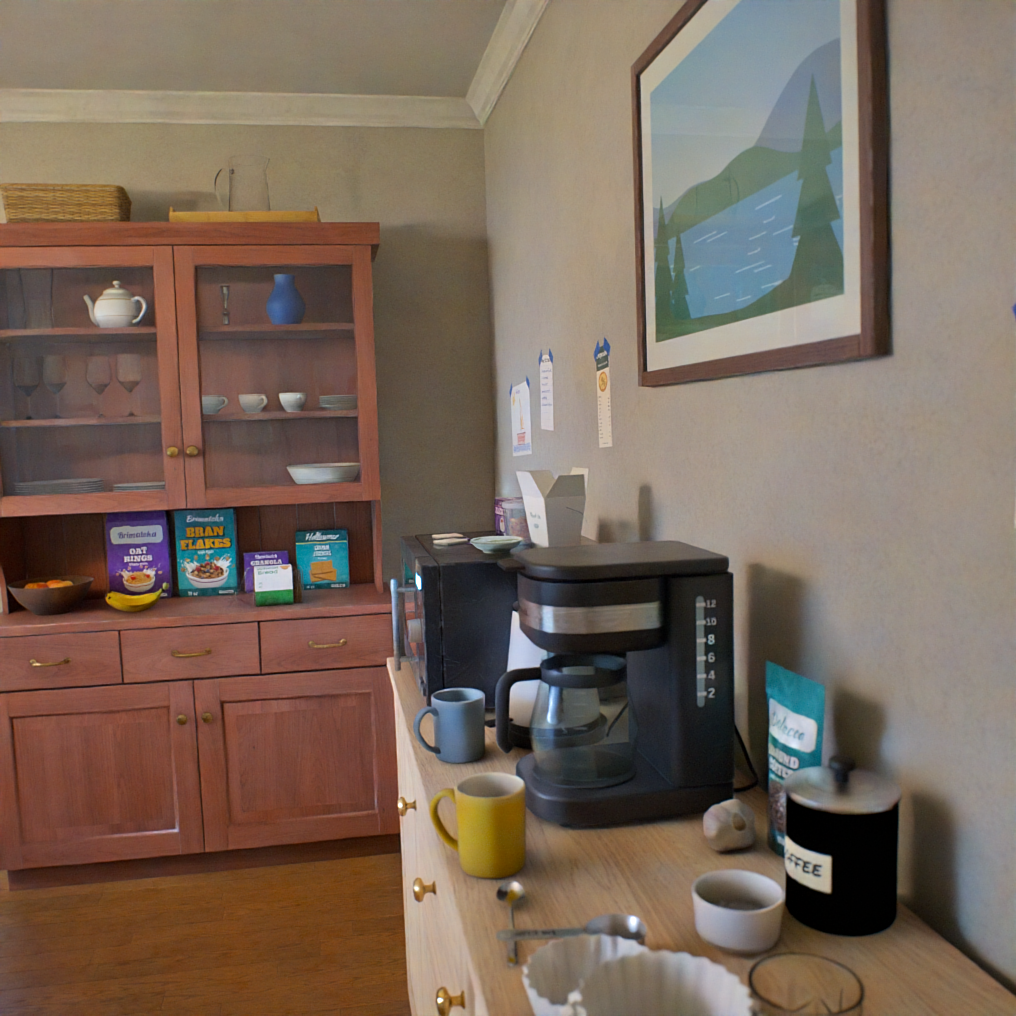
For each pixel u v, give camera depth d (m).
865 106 0.990
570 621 1.169
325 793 2.973
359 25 2.632
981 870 0.895
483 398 3.420
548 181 2.455
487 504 3.452
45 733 2.805
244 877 2.937
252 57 2.830
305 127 3.236
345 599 3.052
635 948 0.823
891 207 0.993
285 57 2.841
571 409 2.336
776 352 1.219
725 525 1.458
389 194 3.305
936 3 0.899
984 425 0.868
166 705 2.864
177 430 2.896
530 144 2.638
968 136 0.867
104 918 2.698
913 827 1.003
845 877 0.917
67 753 2.821
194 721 2.882
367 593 3.151
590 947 0.837
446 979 1.275
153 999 2.296
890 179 0.991
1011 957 0.856
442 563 1.648
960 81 0.872
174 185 3.173
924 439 0.958
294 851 3.019
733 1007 0.654
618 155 1.881
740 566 1.410
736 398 1.397
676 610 1.190
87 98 3.054
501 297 3.164
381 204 3.302
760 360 1.265
